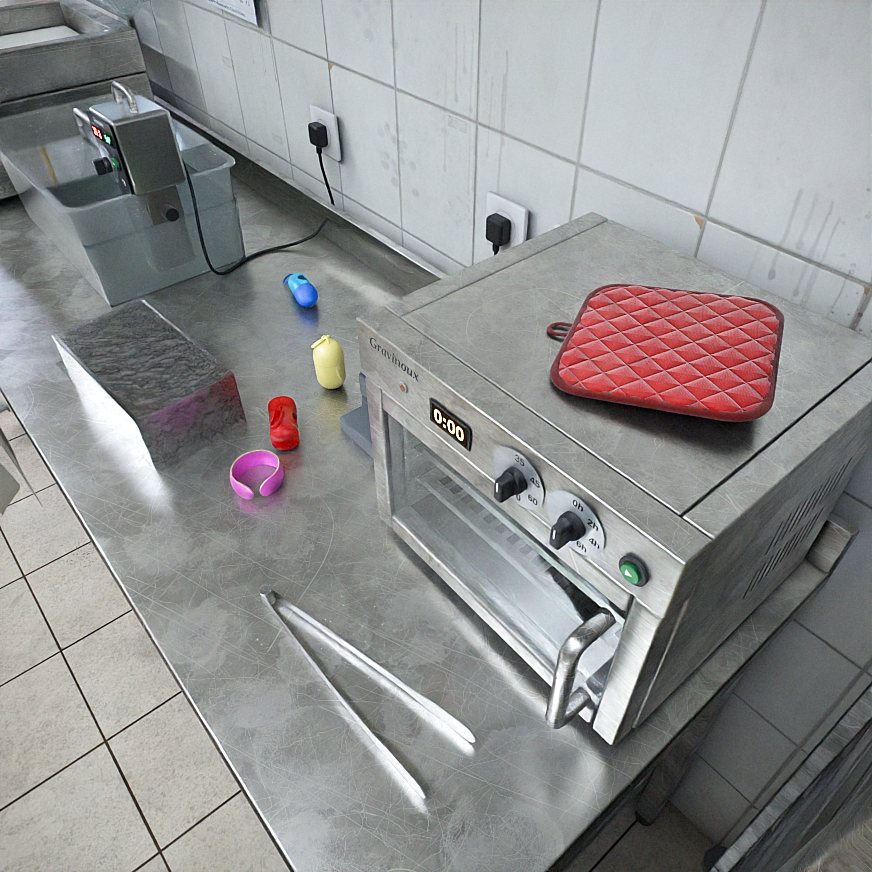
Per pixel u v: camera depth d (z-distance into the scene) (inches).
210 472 39.66
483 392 24.48
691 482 21.38
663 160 32.88
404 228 52.10
